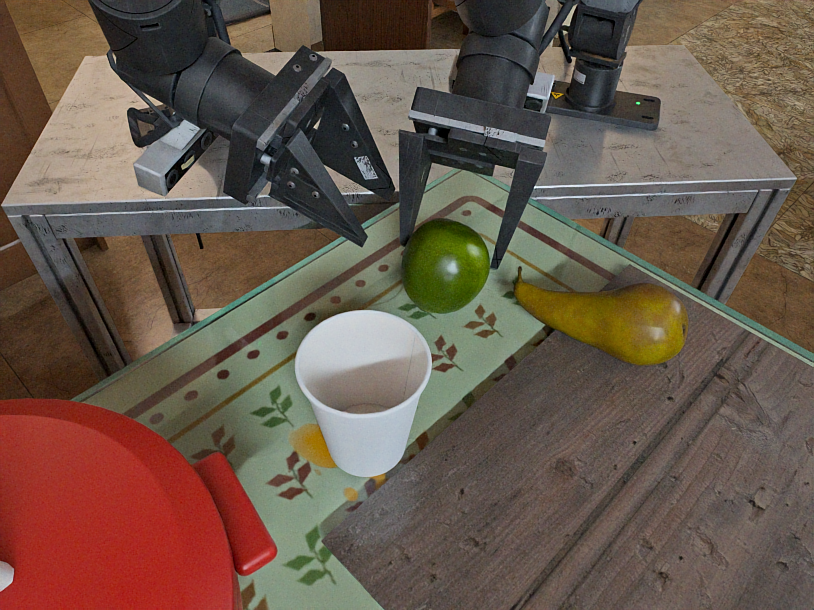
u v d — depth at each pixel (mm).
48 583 256
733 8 2863
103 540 272
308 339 381
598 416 451
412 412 378
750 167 781
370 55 967
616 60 804
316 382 403
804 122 2199
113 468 299
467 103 454
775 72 2448
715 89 914
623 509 403
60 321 1516
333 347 405
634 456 430
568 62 940
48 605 250
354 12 2161
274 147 431
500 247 494
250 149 408
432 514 399
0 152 1351
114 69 434
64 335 1486
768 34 2682
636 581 373
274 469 430
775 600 367
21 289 1586
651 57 979
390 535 389
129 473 298
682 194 774
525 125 448
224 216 744
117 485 292
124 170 754
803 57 2540
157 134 470
